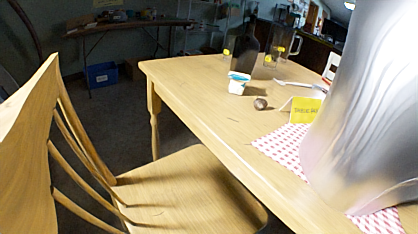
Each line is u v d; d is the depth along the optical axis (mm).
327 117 253
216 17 2778
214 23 2785
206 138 450
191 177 602
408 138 128
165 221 454
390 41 126
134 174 568
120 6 1789
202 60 727
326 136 248
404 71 120
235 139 349
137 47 2281
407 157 134
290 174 290
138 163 1128
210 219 482
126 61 2101
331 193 227
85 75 1644
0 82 1122
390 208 221
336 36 2469
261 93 547
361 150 180
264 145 345
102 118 1429
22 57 1247
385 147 146
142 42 2285
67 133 260
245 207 530
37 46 1136
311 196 252
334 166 224
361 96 178
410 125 124
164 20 1719
